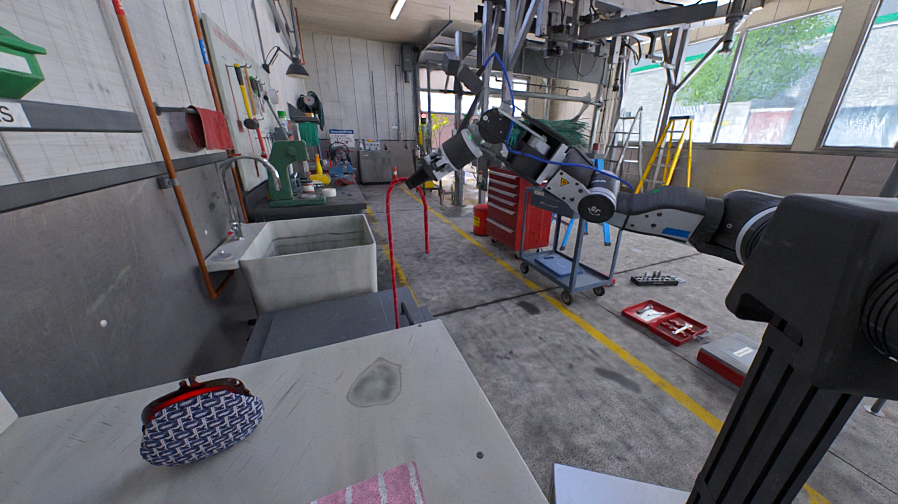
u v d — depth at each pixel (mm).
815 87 4462
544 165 493
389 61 7599
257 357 835
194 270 966
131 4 813
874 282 231
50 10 557
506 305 2359
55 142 536
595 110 7051
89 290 566
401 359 533
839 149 4333
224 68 1420
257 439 387
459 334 1999
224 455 366
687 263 3242
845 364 243
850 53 4110
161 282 789
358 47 7223
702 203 418
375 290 1302
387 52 7514
